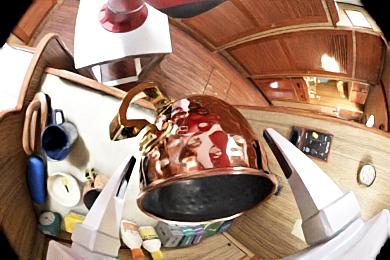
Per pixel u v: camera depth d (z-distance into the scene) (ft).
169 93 4.030
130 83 3.267
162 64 3.636
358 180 0.729
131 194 1.212
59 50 0.544
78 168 0.854
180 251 1.400
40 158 0.565
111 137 0.171
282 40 2.599
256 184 0.314
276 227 1.519
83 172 0.888
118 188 0.200
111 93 0.837
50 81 0.541
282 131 1.942
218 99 0.291
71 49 1.889
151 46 1.313
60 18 1.107
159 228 1.402
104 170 1.012
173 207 0.343
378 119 1.216
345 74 1.939
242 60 4.589
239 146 0.181
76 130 0.773
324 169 1.241
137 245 0.944
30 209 0.411
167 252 1.307
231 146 0.177
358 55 0.984
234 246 1.757
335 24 0.831
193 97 0.288
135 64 2.884
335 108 3.769
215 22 2.815
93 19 0.760
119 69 2.964
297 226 1.270
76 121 0.786
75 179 0.842
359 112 2.619
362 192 0.625
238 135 0.194
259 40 3.092
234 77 5.478
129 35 1.113
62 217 0.737
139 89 0.244
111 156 1.033
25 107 0.370
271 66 4.114
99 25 0.846
